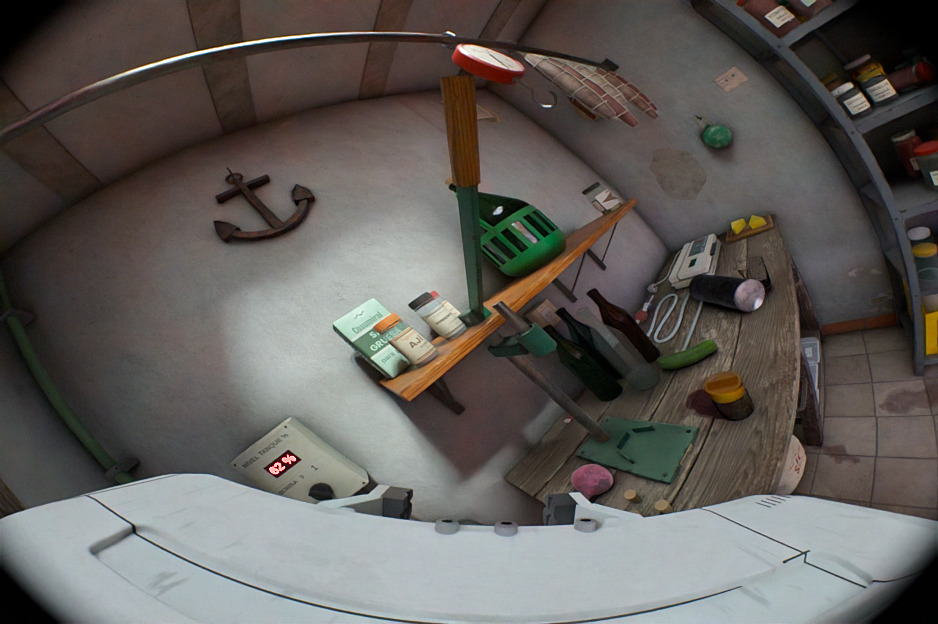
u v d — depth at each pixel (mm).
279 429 432
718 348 532
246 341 507
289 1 290
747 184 773
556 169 1063
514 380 715
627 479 406
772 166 654
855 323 716
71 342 331
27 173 207
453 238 764
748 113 574
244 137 600
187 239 496
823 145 466
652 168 1002
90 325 361
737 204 860
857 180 438
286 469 412
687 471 340
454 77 157
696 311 714
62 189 308
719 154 766
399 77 776
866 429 448
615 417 574
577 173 1118
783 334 409
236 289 523
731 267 748
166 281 460
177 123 433
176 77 317
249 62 405
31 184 232
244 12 262
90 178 355
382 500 88
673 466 359
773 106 496
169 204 488
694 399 465
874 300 605
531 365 499
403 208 732
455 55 335
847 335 754
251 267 547
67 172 291
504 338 497
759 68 425
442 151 851
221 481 62
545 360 768
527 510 622
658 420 488
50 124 181
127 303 411
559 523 82
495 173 909
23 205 242
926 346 345
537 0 577
